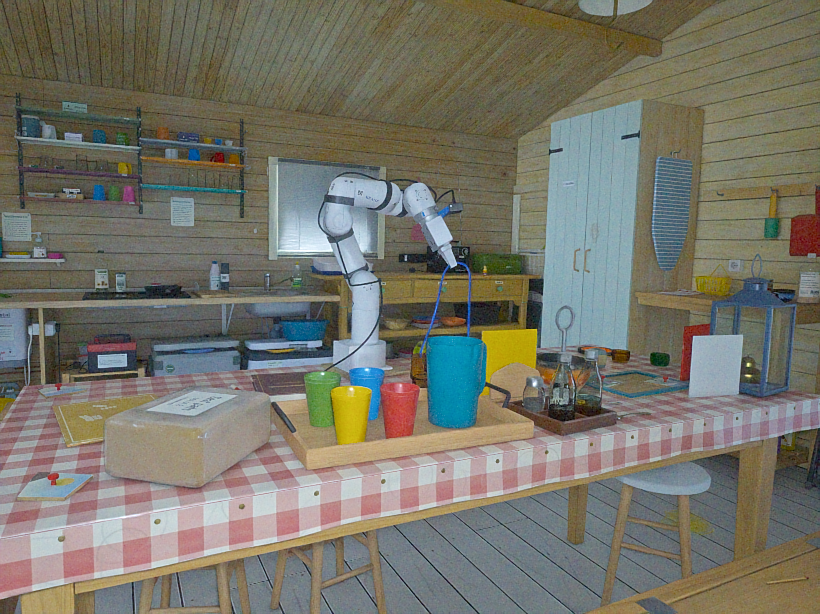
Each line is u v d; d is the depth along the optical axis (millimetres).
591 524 2356
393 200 1638
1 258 3424
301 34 3326
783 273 3095
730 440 1350
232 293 3639
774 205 3083
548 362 1472
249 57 3498
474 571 1995
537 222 4894
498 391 1382
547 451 1102
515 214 5116
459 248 4677
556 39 3631
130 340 3460
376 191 1623
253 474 927
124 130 3728
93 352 3294
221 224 4054
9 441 1049
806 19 2964
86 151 3645
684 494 1655
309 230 4300
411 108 4344
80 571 761
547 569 2019
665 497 2630
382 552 2104
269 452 1025
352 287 1675
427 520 2357
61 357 3697
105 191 3714
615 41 3564
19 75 3450
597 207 3564
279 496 873
